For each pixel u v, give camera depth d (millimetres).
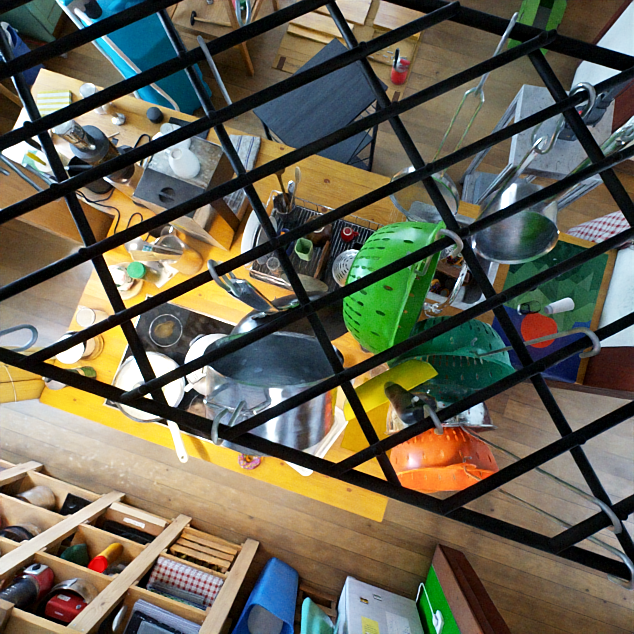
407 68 2314
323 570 2129
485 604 1667
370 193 273
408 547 2139
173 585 1722
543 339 324
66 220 1241
